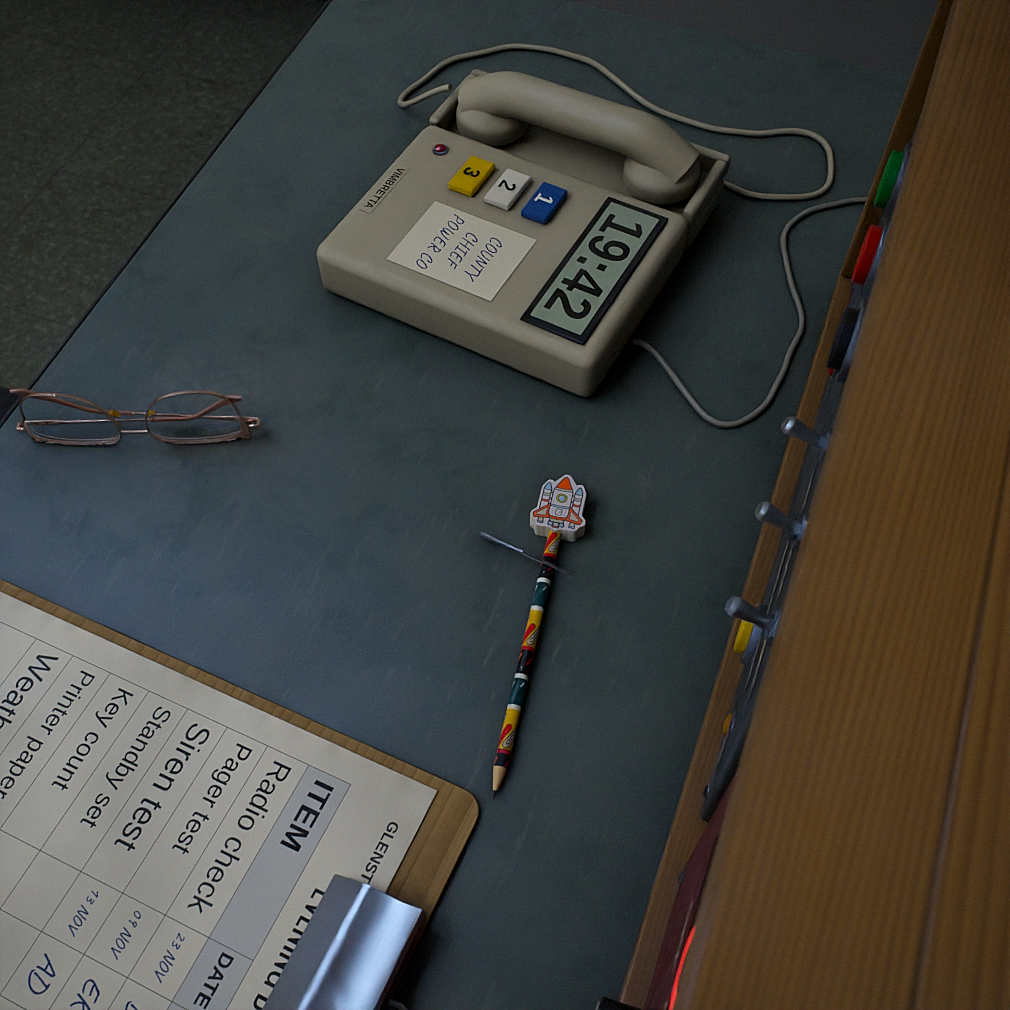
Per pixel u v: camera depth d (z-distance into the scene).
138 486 0.653
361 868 0.529
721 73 0.854
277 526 0.638
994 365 0.298
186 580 0.619
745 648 0.509
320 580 0.619
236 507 0.645
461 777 0.558
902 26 1.146
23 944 0.512
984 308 0.309
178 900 0.522
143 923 0.517
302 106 0.837
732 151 0.806
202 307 0.728
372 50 0.872
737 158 0.802
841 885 0.226
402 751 0.565
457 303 0.677
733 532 0.634
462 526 0.637
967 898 0.224
